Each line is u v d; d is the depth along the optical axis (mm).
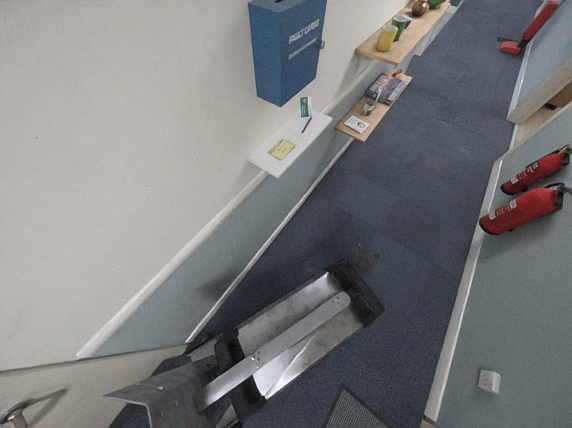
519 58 3656
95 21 325
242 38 556
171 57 439
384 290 1693
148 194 568
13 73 288
